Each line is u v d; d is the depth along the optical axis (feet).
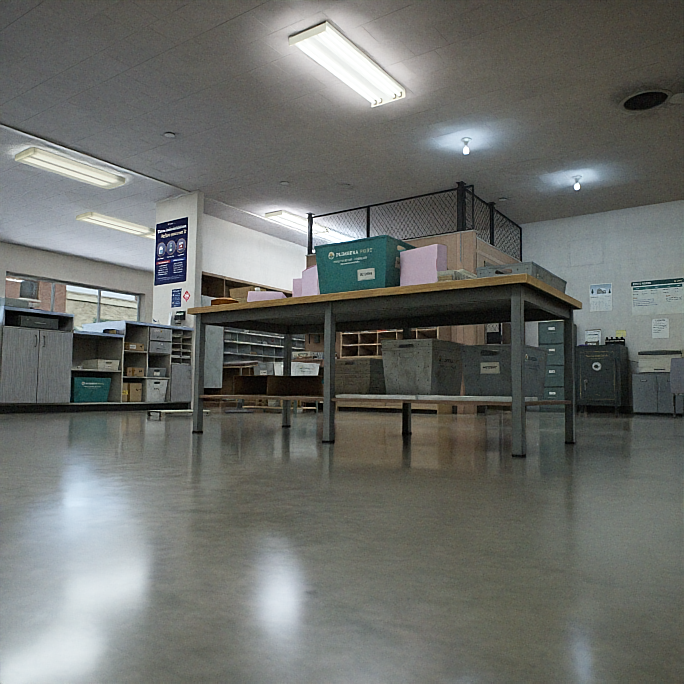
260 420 17.582
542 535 3.862
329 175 25.117
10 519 4.131
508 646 2.169
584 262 30.030
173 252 27.865
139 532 3.807
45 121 20.329
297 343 35.884
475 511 4.609
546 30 14.874
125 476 6.193
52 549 3.384
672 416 24.836
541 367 10.909
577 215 30.335
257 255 34.067
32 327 20.794
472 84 17.531
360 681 1.895
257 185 26.459
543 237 31.305
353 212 30.301
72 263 41.317
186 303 27.104
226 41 15.519
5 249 37.644
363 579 2.917
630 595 2.734
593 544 3.648
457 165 23.830
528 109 19.038
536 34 15.045
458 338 25.256
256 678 1.906
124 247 38.507
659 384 25.890
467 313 12.183
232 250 32.444
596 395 27.311
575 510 4.697
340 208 29.663
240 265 32.914
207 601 2.589
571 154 22.585
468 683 1.890
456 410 25.125
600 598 2.689
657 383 26.045
